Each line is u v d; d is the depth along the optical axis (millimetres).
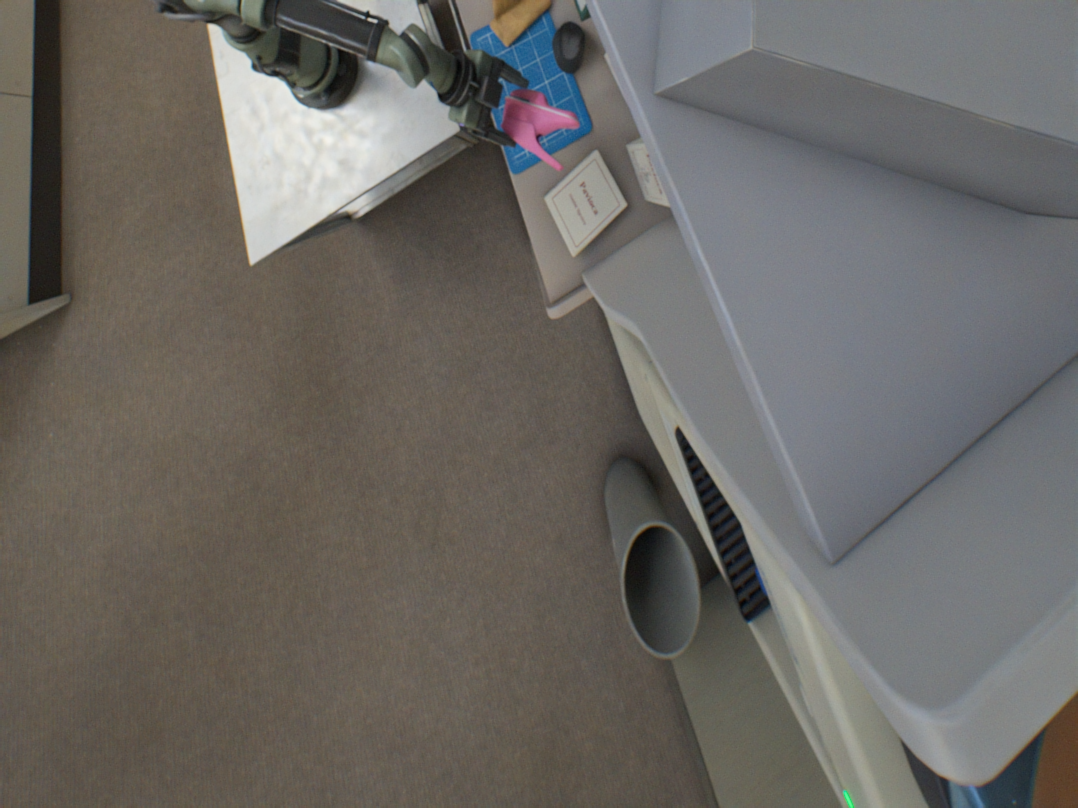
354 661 1076
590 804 1003
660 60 258
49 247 1332
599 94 853
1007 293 228
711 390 333
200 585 1120
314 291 1333
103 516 1162
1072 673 145
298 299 1326
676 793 1009
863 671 165
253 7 415
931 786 371
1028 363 219
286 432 1221
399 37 463
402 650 1083
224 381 1259
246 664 1074
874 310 226
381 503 1173
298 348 1285
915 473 205
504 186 1431
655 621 951
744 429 286
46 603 1108
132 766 1019
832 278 230
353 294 1331
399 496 1178
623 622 1100
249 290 1333
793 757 793
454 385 1258
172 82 1538
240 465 1198
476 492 1181
